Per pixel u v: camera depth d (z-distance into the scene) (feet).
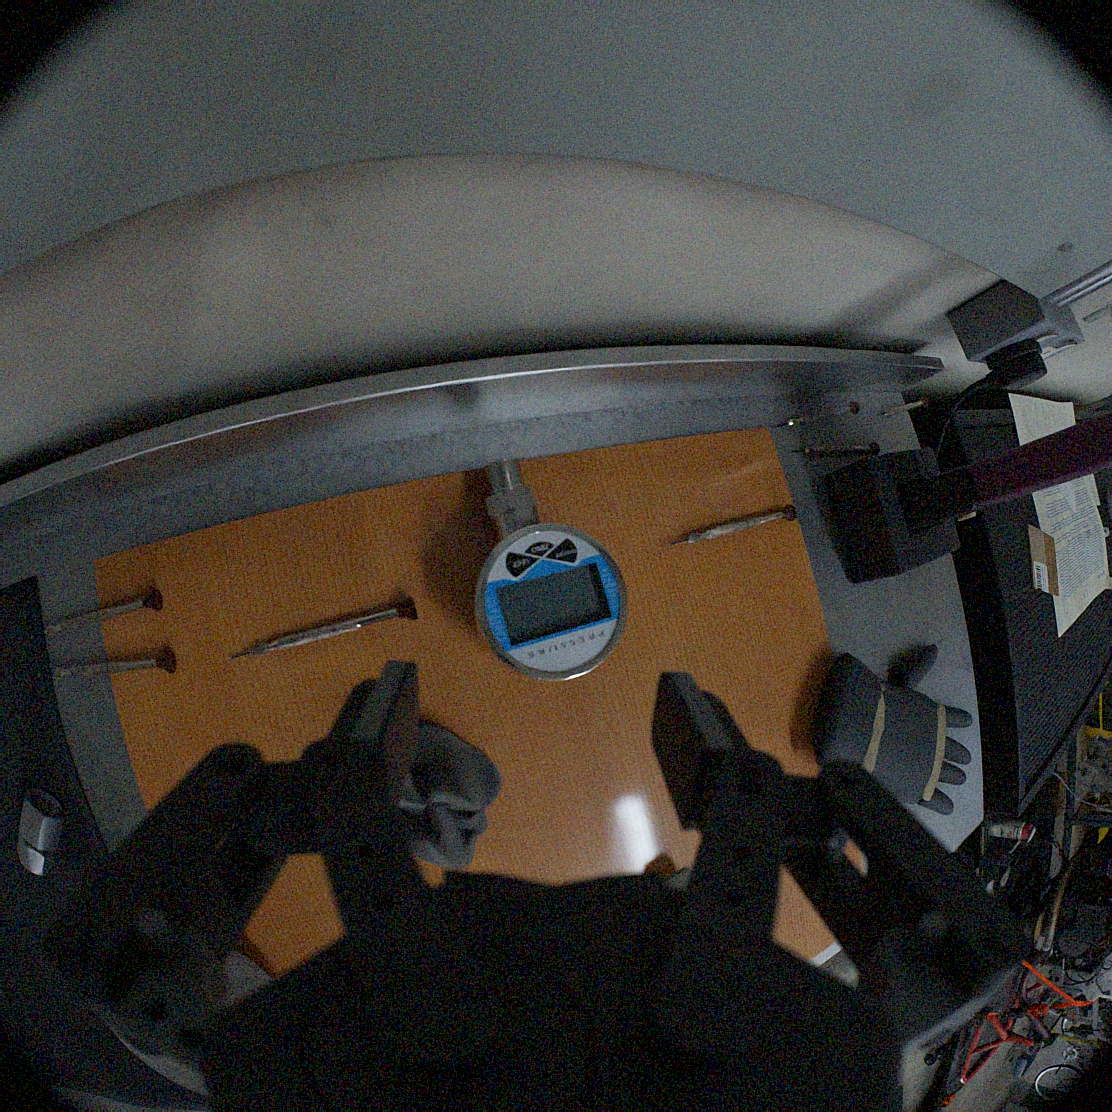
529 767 0.914
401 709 0.370
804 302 0.929
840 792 0.277
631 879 0.227
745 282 0.824
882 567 1.102
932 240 0.528
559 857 0.901
